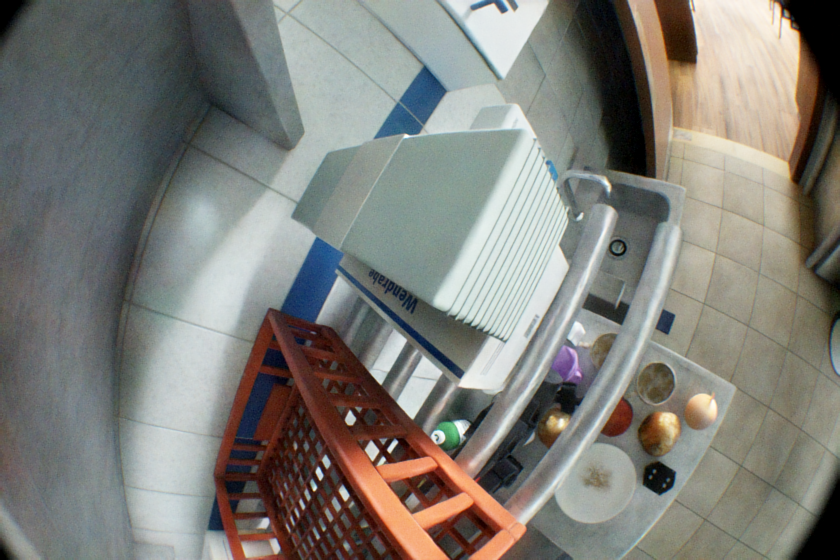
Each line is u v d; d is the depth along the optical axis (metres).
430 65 0.325
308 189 0.260
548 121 0.557
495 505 0.159
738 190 0.706
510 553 0.634
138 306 0.239
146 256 0.230
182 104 0.147
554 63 0.498
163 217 0.230
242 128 0.247
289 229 0.329
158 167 0.176
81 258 0.088
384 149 0.168
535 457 0.556
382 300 0.236
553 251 0.140
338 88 0.289
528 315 0.178
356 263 0.287
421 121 0.375
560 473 0.146
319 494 0.299
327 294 0.396
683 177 1.004
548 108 0.541
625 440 0.425
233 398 0.357
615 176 0.632
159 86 0.091
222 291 0.303
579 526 0.403
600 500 0.396
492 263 0.107
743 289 0.659
